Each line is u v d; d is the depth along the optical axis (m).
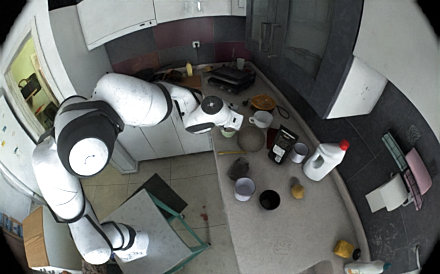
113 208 1.302
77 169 0.136
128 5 0.615
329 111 0.319
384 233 0.233
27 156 0.570
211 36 1.252
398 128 0.238
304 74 0.367
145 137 1.384
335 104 0.299
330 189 0.576
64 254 0.424
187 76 1.336
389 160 0.285
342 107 0.313
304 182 0.619
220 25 1.170
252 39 0.659
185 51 1.328
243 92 1.139
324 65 0.277
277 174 0.659
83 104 0.160
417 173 0.125
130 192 1.463
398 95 0.213
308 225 0.480
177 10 0.775
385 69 0.118
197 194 1.482
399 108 0.221
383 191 0.251
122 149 1.397
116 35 0.774
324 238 0.426
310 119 0.784
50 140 0.136
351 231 0.409
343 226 0.438
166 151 1.620
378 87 0.265
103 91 0.186
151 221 0.568
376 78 0.237
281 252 0.422
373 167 0.367
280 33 0.412
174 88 0.406
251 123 0.894
